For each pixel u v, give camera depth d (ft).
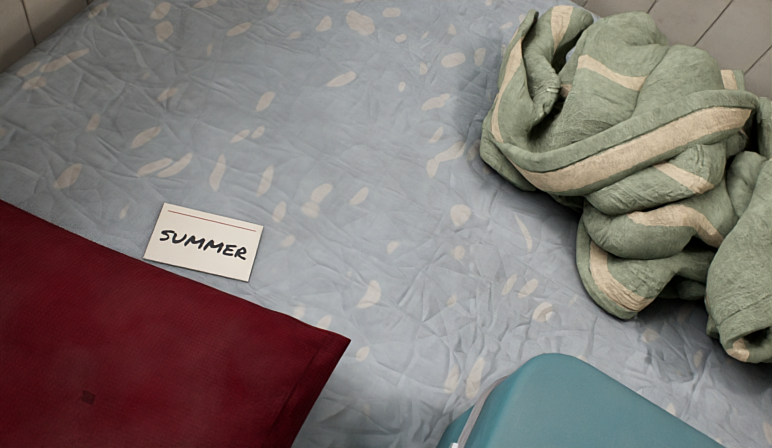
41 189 1.776
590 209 2.069
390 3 2.501
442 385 1.778
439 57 2.418
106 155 1.876
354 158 2.089
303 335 1.474
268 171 1.985
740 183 1.962
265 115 2.088
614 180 1.931
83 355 1.230
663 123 1.895
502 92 2.094
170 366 1.272
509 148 2.041
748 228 1.820
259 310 1.467
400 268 1.929
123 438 1.194
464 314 1.905
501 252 2.047
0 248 1.327
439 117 2.268
